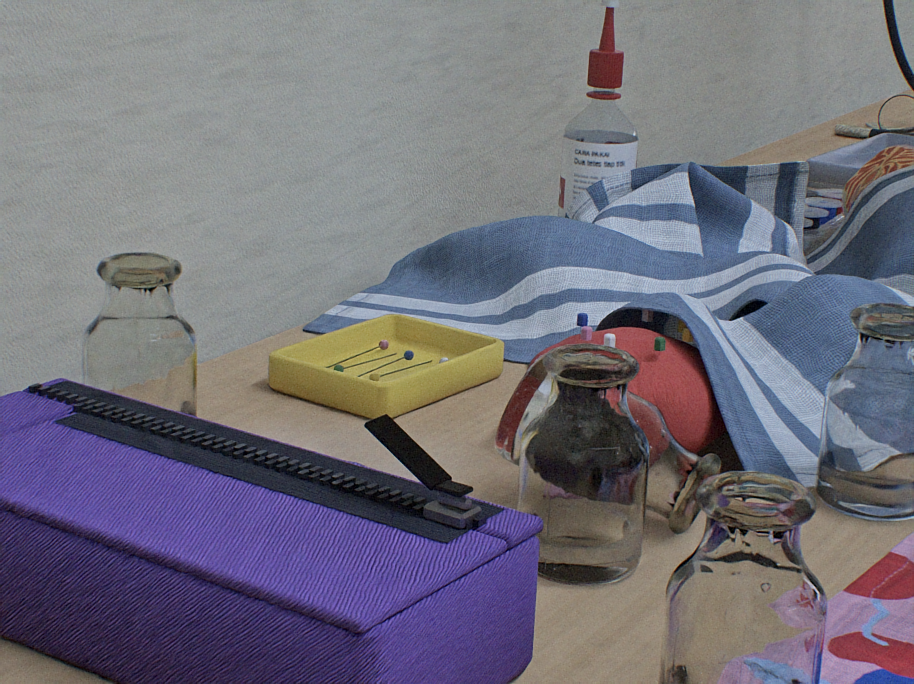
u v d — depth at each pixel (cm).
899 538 55.6
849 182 86.6
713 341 61.4
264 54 74.2
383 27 81.4
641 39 105.3
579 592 50.8
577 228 77.4
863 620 49.6
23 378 65.4
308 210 79.0
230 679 42.0
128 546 43.0
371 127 82.1
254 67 73.7
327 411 64.2
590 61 84.0
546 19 94.7
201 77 70.9
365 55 80.6
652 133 109.1
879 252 77.0
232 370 68.1
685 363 59.8
